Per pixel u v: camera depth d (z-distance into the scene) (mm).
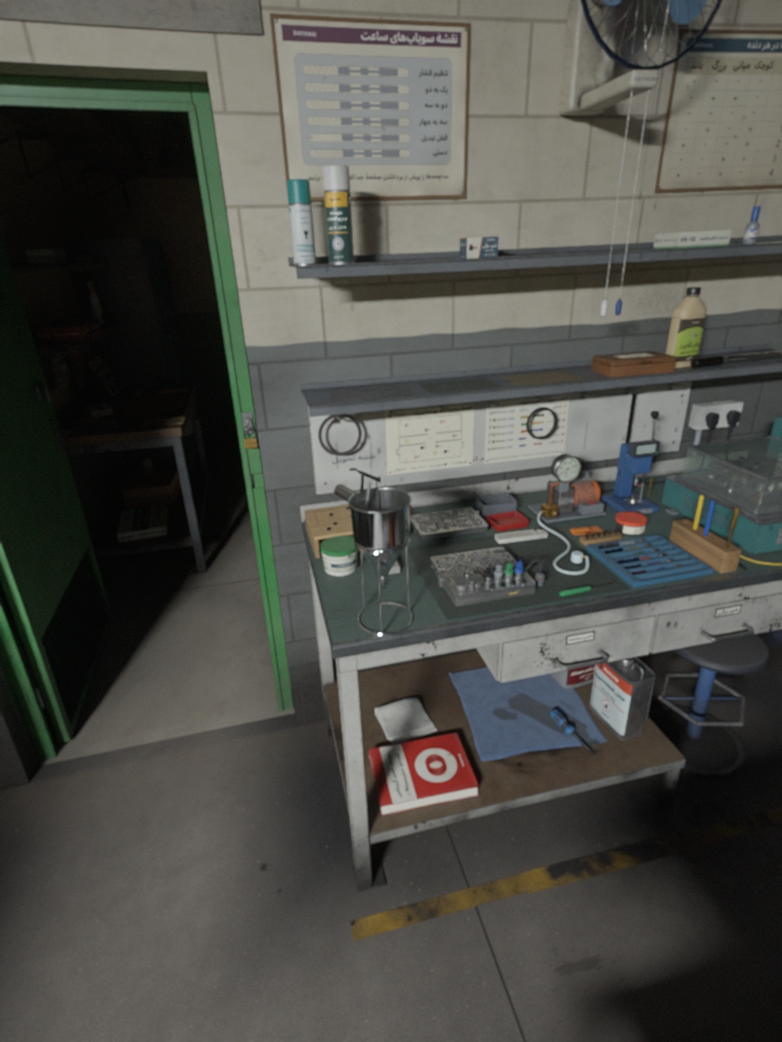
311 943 1564
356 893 1677
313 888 1694
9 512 1960
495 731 1920
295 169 1509
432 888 1683
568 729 1883
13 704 2027
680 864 1729
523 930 1576
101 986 1498
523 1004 1429
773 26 1659
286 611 2044
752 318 2016
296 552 1960
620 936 1558
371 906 1643
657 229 1809
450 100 1531
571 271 1797
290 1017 1421
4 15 1275
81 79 1428
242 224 1535
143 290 3805
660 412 2044
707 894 1651
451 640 1387
